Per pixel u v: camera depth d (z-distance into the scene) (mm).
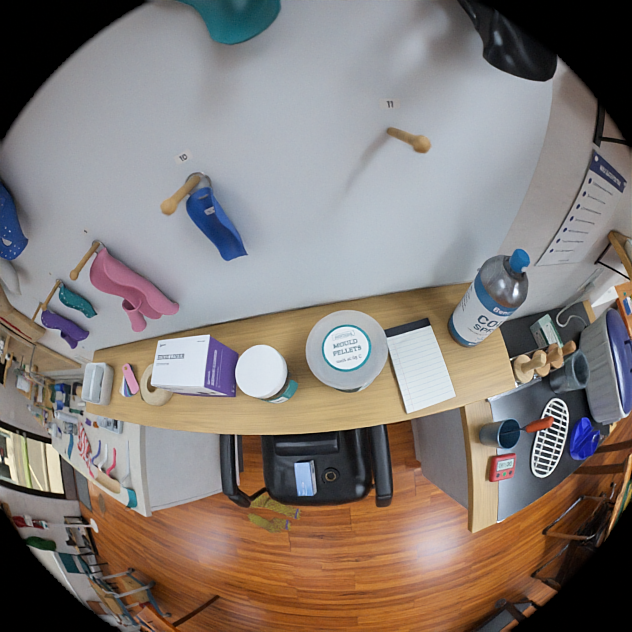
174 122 94
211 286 278
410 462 1150
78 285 214
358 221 206
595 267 257
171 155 118
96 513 1162
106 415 376
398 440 1229
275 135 123
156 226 176
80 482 1370
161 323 351
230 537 1086
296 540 1038
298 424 304
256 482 1269
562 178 114
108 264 170
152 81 56
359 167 153
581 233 177
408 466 1142
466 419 456
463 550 732
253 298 314
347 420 293
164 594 672
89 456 603
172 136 104
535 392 416
